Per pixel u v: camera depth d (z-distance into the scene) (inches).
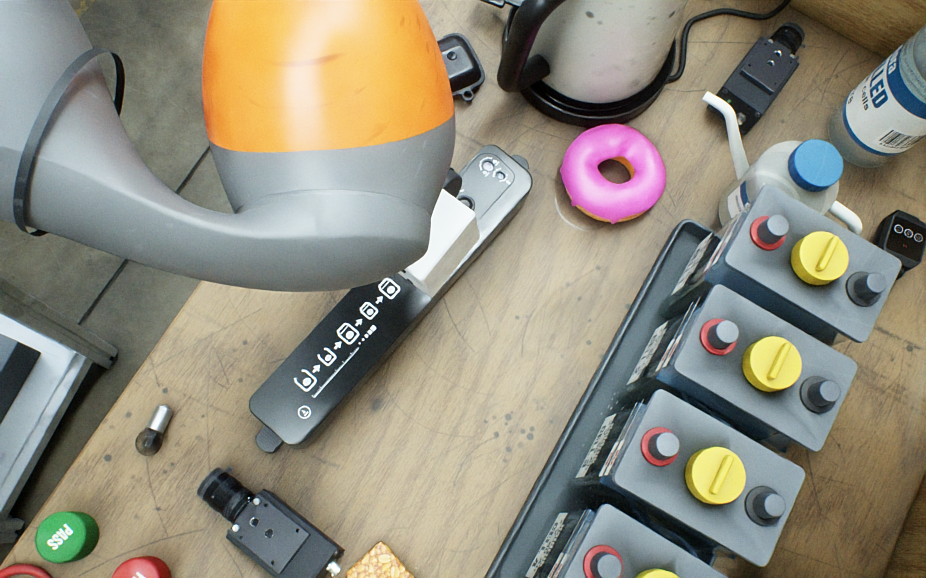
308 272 17.06
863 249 27.14
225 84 16.30
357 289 31.43
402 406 32.33
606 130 34.44
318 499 31.22
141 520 30.51
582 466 29.99
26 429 58.36
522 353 33.25
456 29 36.59
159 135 70.73
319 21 15.73
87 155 15.49
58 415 59.76
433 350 32.98
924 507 32.48
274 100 16.03
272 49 15.82
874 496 33.01
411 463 31.83
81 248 67.79
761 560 24.41
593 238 34.71
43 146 15.14
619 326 33.87
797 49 36.83
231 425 31.62
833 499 32.85
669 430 25.02
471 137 35.38
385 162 16.62
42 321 52.35
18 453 57.95
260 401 30.10
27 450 58.44
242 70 16.06
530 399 32.82
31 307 49.78
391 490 31.52
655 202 34.08
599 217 34.05
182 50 72.84
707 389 25.58
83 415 64.58
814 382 25.76
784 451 27.44
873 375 34.26
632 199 33.66
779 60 35.27
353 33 15.84
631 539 24.25
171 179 69.86
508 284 33.91
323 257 16.73
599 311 33.95
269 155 16.41
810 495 32.81
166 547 30.36
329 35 15.75
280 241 16.28
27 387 59.07
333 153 16.28
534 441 32.43
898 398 34.10
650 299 34.08
